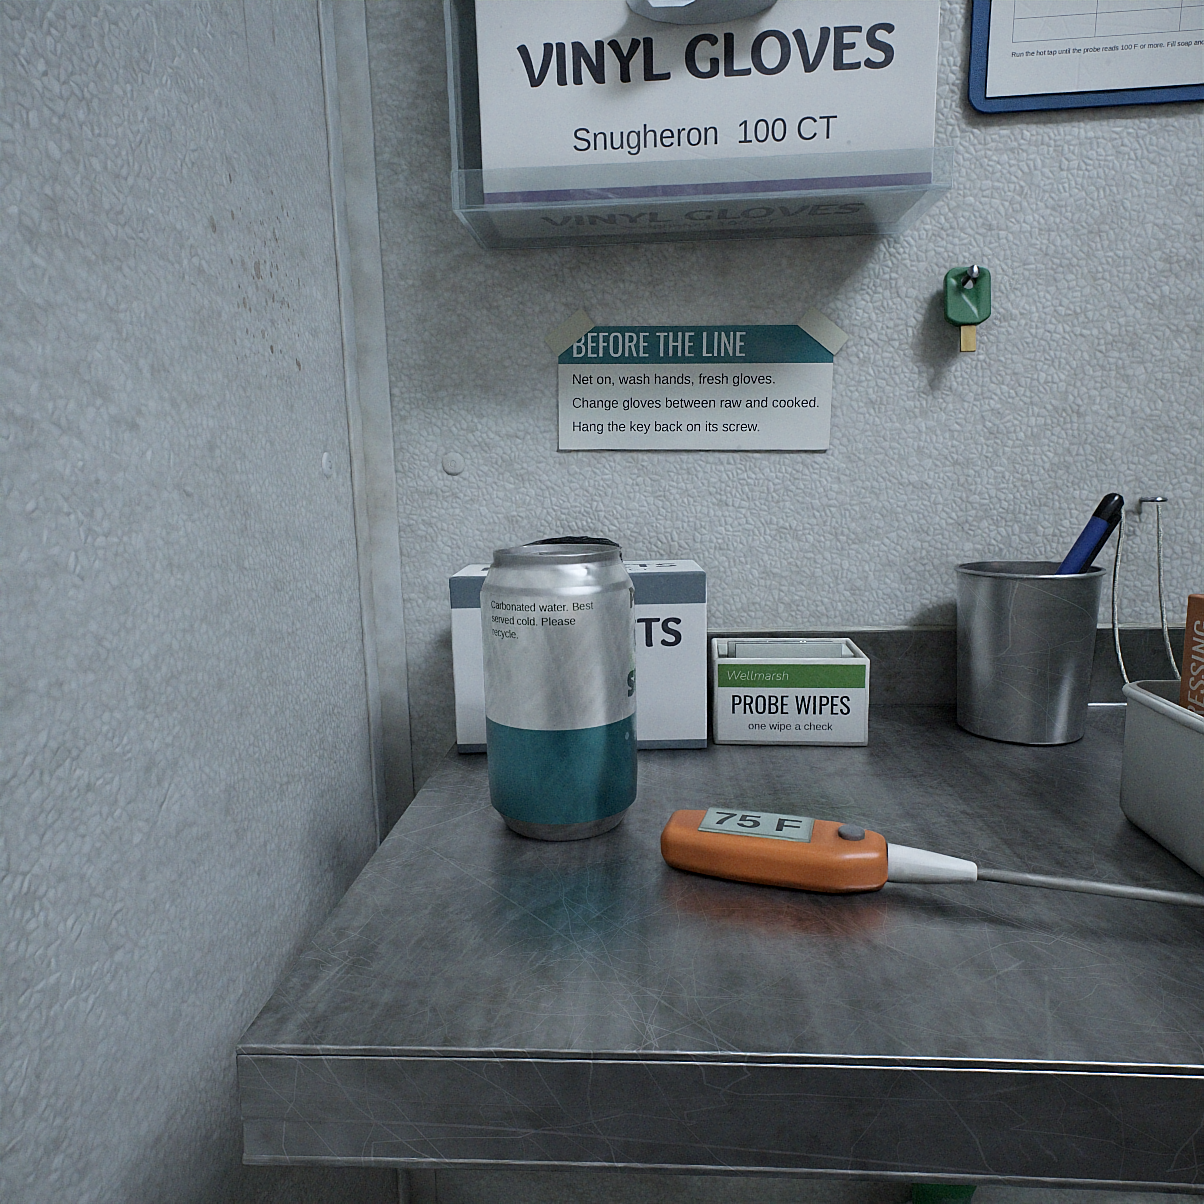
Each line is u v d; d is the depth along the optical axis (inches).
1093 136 19.40
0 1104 9.54
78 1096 10.80
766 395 20.63
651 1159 9.10
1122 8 18.75
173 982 12.90
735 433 20.81
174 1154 12.91
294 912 17.20
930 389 20.46
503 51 17.28
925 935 10.99
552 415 21.07
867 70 16.95
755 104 17.16
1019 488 20.70
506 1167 9.19
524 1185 24.56
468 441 21.29
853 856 11.89
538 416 21.09
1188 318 19.89
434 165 20.31
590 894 12.23
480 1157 9.22
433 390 21.14
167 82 13.11
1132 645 20.95
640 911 11.73
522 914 11.72
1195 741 12.28
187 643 13.36
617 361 20.70
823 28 16.88
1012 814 14.73
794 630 21.36
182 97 13.52
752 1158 9.03
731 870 12.33
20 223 9.99
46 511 10.31
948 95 19.44
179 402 13.24
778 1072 8.85
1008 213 19.75
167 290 12.97
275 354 16.66
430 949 10.91
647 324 20.60
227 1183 14.48
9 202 9.83
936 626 21.17
